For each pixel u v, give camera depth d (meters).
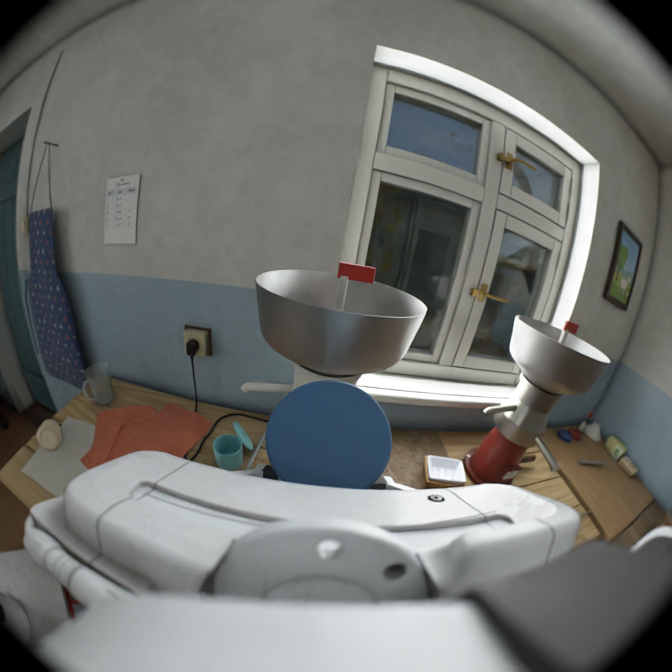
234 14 0.296
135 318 0.668
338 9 0.307
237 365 0.730
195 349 0.656
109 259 0.588
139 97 0.390
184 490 0.074
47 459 0.344
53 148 0.391
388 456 0.136
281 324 0.326
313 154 0.509
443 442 0.759
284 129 0.480
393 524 0.071
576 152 0.464
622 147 0.361
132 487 0.062
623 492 0.419
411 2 0.275
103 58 0.275
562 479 0.564
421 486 0.582
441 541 0.060
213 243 0.590
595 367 0.333
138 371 0.746
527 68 0.331
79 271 0.594
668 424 0.380
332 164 0.519
